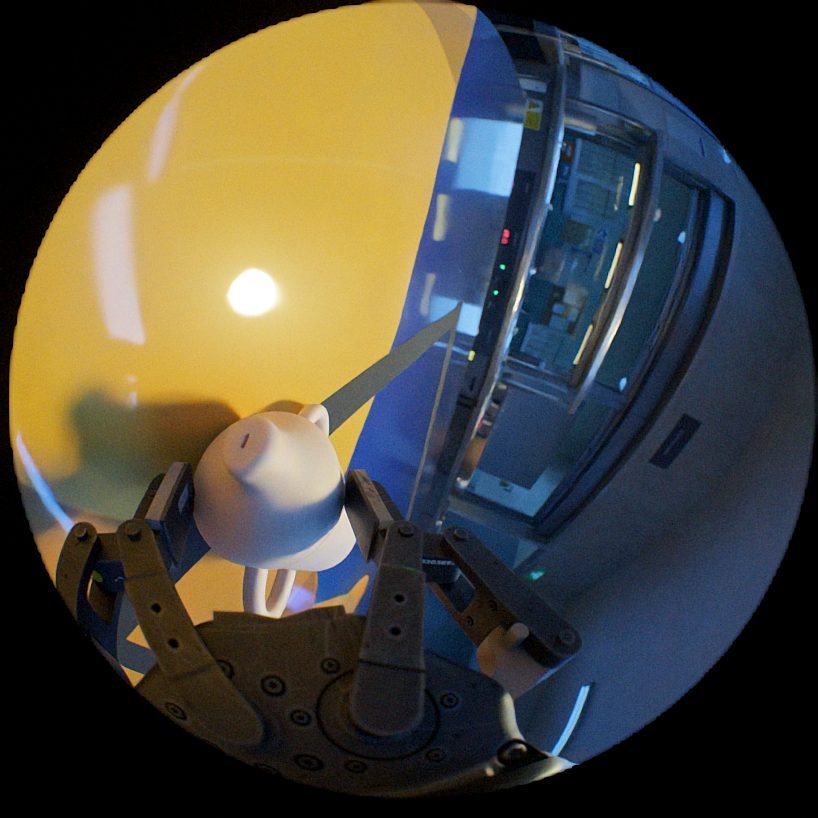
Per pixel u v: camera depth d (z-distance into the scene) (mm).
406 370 335
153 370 76
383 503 98
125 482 71
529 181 767
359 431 274
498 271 1000
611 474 1791
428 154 178
